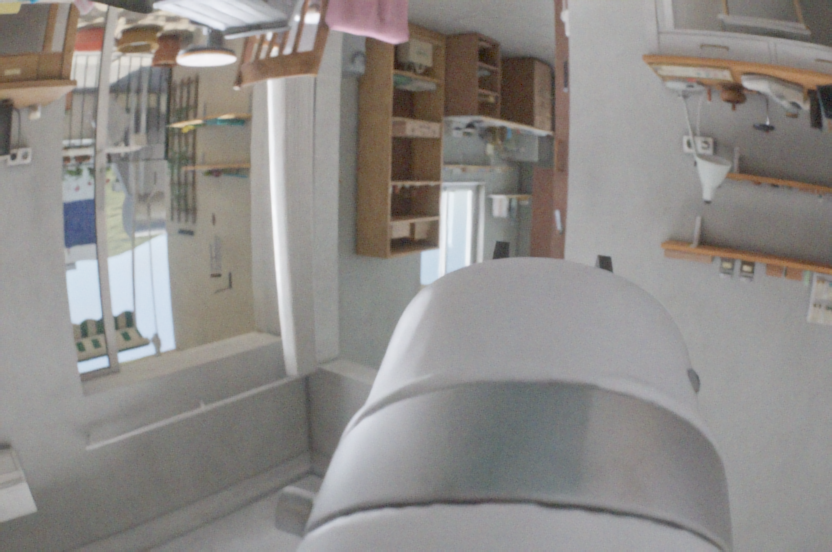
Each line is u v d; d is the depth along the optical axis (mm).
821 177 1621
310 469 3566
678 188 2026
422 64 4348
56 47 1856
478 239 5844
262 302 3490
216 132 3802
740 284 1916
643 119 2065
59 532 2088
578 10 2133
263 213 3324
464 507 60
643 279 2179
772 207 1784
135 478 2524
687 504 59
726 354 1985
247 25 1282
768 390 1874
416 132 4134
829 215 1623
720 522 61
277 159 3013
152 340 4331
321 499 79
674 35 1504
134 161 4015
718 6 1743
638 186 2131
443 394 77
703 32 1442
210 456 2956
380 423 81
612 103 2134
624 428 67
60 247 2093
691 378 103
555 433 66
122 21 3120
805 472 1759
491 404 72
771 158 1752
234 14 1162
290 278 3140
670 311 2122
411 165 4621
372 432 80
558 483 59
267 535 2820
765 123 1740
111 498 2390
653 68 1633
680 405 74
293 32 1905
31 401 2002
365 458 76
